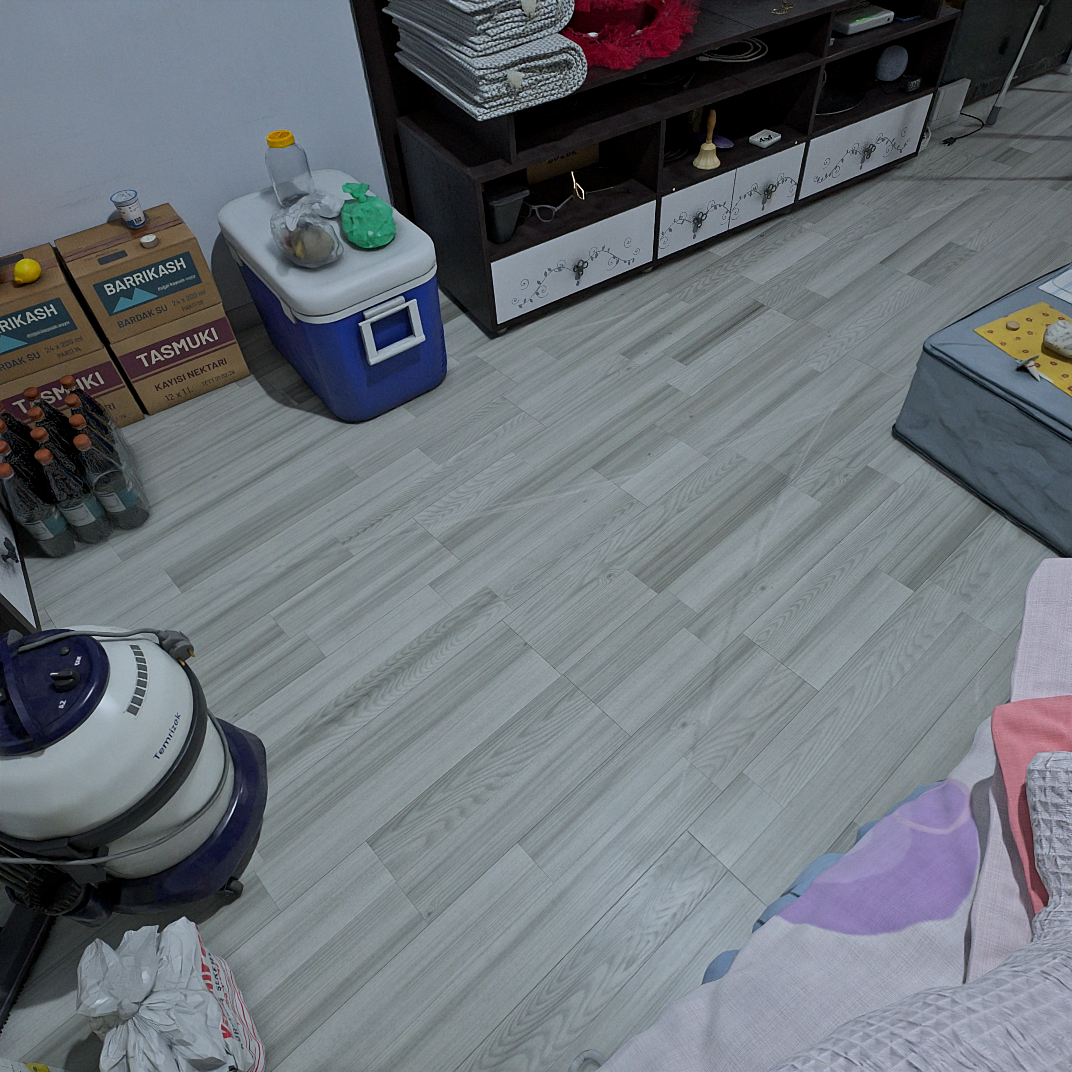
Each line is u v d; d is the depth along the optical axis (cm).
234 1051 109.0
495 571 181.5
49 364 199.8
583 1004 125.0
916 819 73.6
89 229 205.9
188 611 179.0
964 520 183.4
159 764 112.0
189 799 122.3
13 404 201.2
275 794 150.1
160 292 203.9
